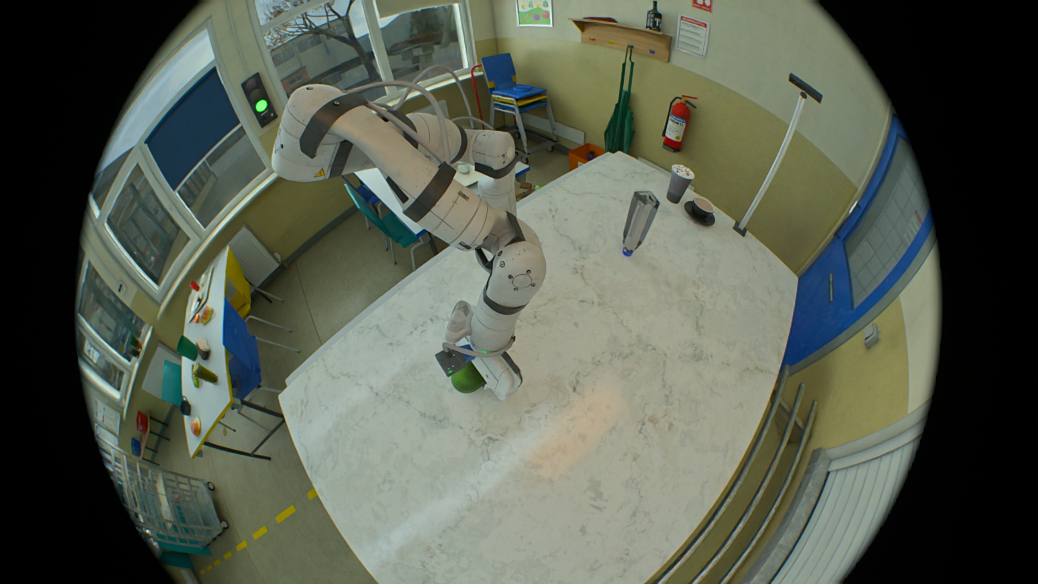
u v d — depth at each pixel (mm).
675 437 485
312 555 904
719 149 1381
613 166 992
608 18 1073
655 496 425
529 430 535
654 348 598
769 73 626
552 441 519
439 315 694
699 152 1542
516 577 364
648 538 376
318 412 572
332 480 480
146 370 869
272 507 1050
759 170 1199
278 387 1549
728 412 487
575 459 494
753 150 1145
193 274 1305
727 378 530
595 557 373
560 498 454
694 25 769
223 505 927
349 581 842
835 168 601
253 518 954
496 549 403
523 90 2040
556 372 595
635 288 687
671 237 773
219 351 897
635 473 460
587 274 722
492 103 2229
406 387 601
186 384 790
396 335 674
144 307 799
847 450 233
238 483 1092
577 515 430
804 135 703
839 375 443
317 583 775
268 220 1782
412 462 510
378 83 236
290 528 988
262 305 1988
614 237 785
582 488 460
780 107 738
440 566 381
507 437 531
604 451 495
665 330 618
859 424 218
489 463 504
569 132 2414
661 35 946
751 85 813
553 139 2559
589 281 710
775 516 360
